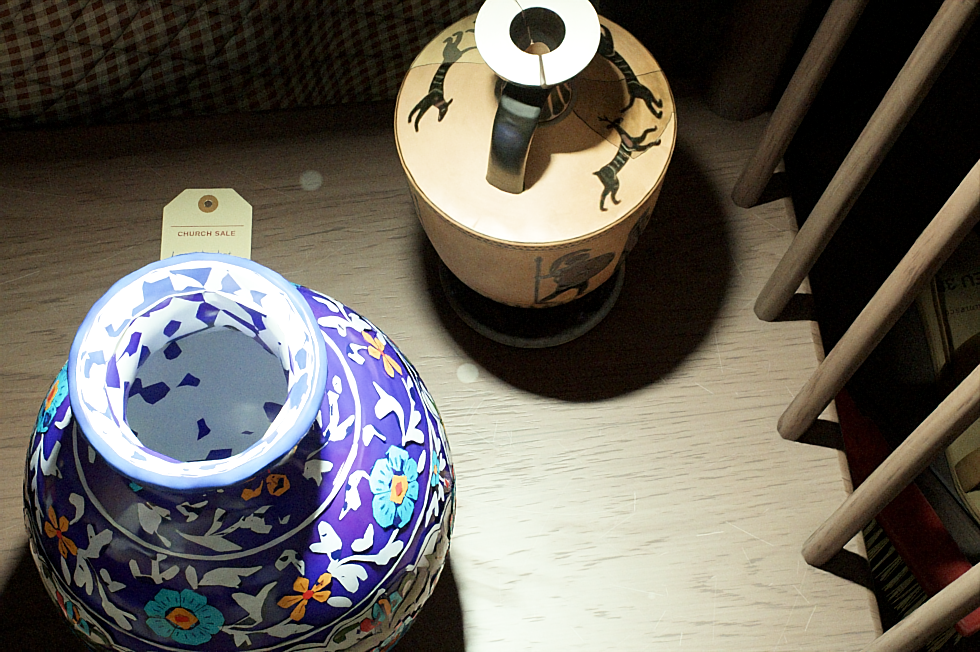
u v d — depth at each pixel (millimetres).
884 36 1591
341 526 766
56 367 995
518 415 983
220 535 752
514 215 856
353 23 1187
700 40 1589
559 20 818
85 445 769
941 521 1376
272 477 747
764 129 980
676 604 945
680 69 1580
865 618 942
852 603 944
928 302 1481
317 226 1025
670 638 939
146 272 739
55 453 779
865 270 1515
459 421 982
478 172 859
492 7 819
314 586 768
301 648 786
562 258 873
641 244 1019
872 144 852
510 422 982
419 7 1211
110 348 736
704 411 983
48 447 787
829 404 985
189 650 779
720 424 981
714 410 983
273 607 766
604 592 948
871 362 1485
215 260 741
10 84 1040
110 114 1100
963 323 1477
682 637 939
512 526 961
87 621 794
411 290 1010
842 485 968
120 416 732
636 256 1017
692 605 945
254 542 754
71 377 723
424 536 809
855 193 888
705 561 953
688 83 1056
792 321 1002
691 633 939
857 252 1521
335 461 765
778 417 982
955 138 1559
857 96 1569
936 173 1547
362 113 1051
